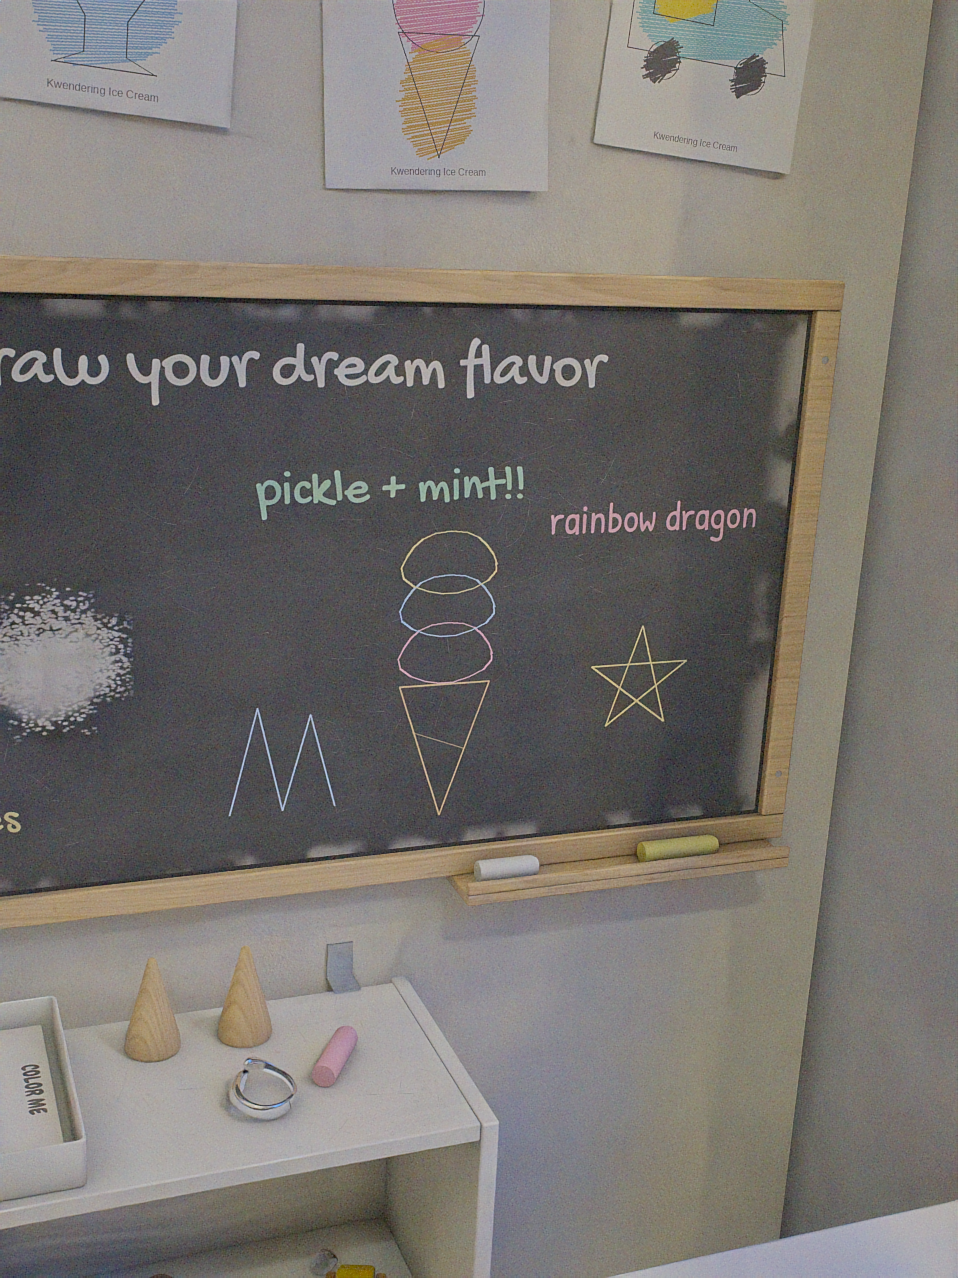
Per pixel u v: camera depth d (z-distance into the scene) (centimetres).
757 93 151.8
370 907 163.2
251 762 150.7
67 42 128.8
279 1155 134.0
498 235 147.2
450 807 160.0
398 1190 166.0
